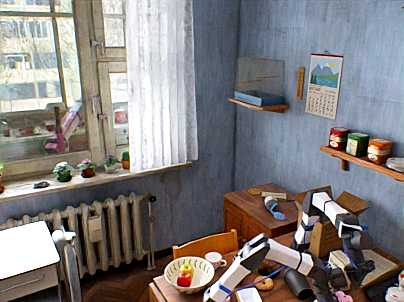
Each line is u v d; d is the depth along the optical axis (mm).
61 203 2580
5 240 1819
